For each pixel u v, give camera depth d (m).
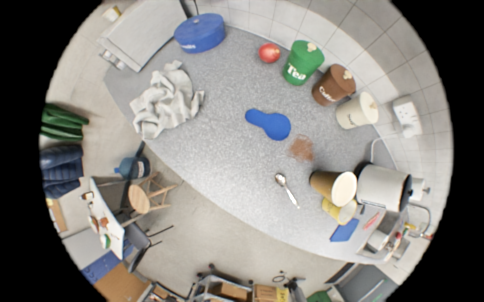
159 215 1.218
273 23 0.274
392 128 0.257
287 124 0.338
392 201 0.151
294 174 0.340
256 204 0.337
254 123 0.335
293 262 1.191
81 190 0.387
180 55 0.357
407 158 0.236
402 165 0.287
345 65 0.257
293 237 0.332
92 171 0.545
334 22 0.149
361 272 0.871
